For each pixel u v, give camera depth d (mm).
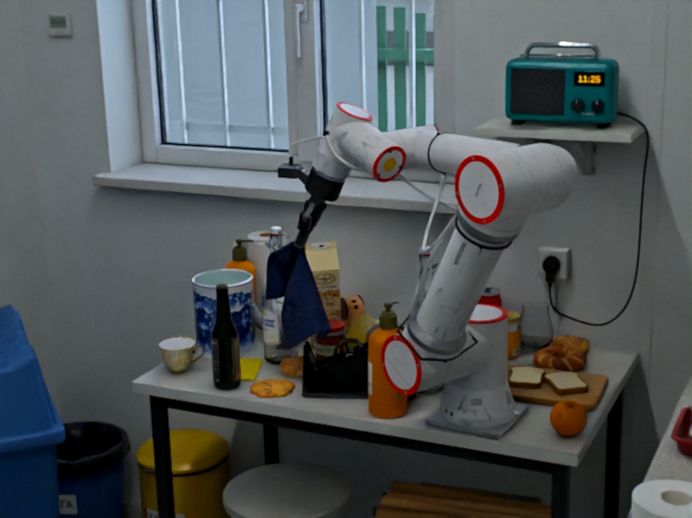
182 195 3063
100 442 3351
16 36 3130
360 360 2394
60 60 3116
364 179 2974
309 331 2382
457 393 2244
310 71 2952
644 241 2570
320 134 3009
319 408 2365
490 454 2239
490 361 2211
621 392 2626
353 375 2400
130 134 3209
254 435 3170
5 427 2375
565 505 2195
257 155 3108
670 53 2444
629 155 2536
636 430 2694
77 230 3244
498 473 2880
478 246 1936
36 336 3321
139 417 3327
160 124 3249
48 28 3105
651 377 2647
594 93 2419
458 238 1967
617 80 2434
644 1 2439
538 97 2469
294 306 2402
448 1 2751
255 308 2768
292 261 2420
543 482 2833
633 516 1526
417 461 2970
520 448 2175
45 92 3165
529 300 2724
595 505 2790
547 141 2582
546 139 2572
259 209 2974
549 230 2658
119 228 3180
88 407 3400
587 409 2317
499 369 2226
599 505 2786
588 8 2491
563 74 2434
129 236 3173
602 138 2387
